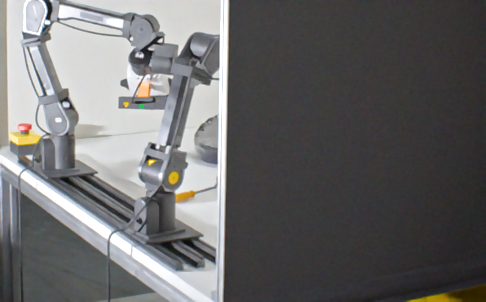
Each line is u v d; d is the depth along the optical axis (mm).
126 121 3655
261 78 2228
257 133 2243
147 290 4470
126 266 2683
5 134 3493
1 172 3433
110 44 3593
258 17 2205
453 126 2447
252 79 2220
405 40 2359
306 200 2314
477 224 2521
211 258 2532
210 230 2739
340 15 2283
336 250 2365
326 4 2265
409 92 2383
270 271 2304
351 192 2359
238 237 2260
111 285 4517
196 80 2624
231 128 2217
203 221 2806
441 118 2430
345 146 2335
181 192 3044
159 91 3152
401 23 2348
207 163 3328
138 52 3037
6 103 3480
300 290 2343
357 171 2357
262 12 2207
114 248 2738
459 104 2445
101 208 2829
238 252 2266
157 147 2644
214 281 2410
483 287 3484
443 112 2430
